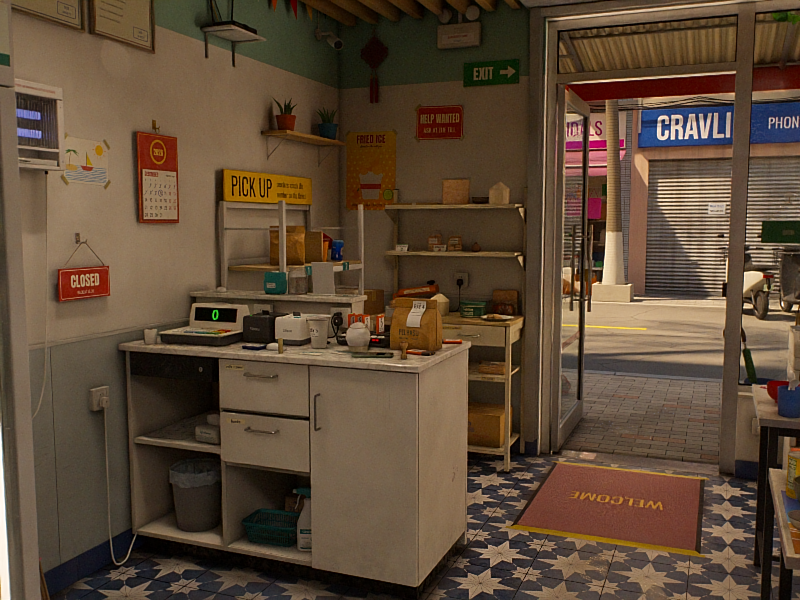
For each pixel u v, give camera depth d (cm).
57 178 289.1
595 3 427.3
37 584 207.8
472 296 475.9
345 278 507.7
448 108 470.7
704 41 527.0
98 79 306.0
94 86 304.2
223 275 383.2
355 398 282.7
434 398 290.9
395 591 293.0
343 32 491.6
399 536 281.4
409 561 280.9
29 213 278.0
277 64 427.5
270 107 422.6
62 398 295.0
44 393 286.9
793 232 413.3
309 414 291.1
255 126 409.8
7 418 200.6
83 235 301.9
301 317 317.4
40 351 284.5
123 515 328.2
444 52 468.4
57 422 293.2
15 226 196.9
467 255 451.6
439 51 469.5
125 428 327.3
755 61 554.8
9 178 194.7
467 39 456.8
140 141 326.7
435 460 294.7
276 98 427.9
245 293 355.3
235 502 317.2
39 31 278.9
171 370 312.4
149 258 337.5
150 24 331.4
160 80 339.6
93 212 306.3
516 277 465.2
